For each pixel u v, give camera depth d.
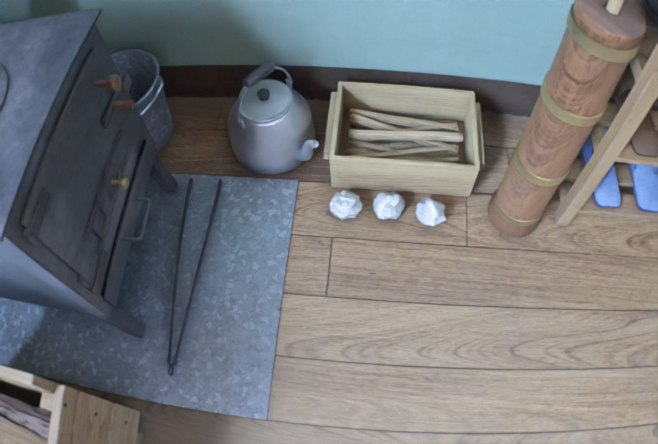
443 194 1.098
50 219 0.633
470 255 1.038
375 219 1.079
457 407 0.905
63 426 0.609
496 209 1.035
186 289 1.019
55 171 0.637
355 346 0.964
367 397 0.921
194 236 1.070
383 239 1.059
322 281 1.023
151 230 1.079
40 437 0.654
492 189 1.103
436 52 1.038
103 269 0.791
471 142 1.053
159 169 1.040
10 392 0.875
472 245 1.047
